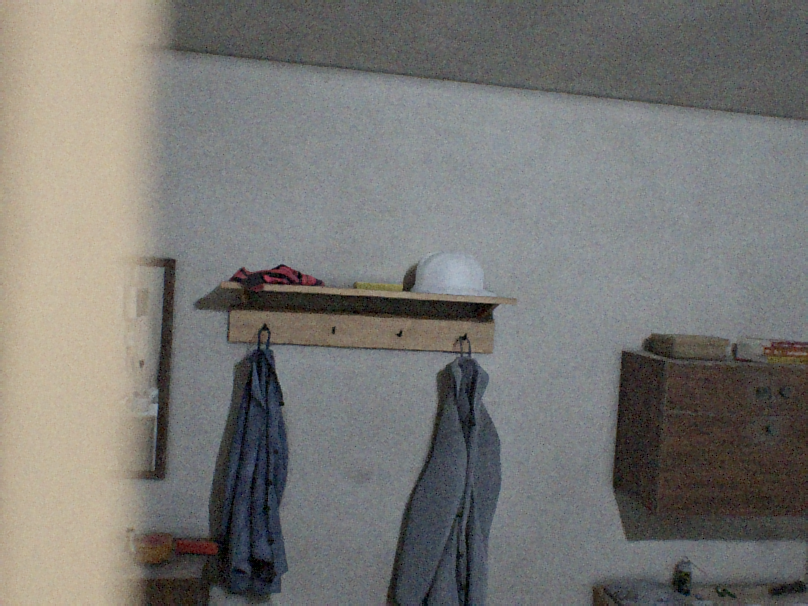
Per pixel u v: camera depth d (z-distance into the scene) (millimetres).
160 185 1977
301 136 2037
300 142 2037
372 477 2114
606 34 1652
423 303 2118
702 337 2074
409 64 1970
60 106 58
